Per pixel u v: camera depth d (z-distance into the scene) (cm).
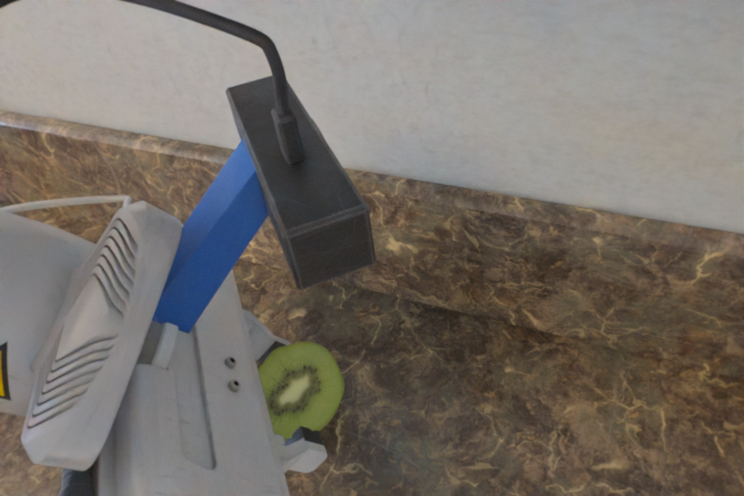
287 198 18.0
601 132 28.0
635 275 30.6
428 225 33.9
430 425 32.2
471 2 26.2
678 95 25.5
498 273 34.4
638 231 29.1
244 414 24.4
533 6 25.3
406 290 38.7
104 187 44.2
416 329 37.7
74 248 21.2
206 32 32.9
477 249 33.7
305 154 19.9
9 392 19.3
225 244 21.8
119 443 19.9
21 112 44.9
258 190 20.8
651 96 25.9
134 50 36.0
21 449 32.7
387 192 33.5
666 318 31.8
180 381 23.4
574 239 30.6
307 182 18.5
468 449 30.9
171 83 36.7
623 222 29.5
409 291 38.6
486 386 33.9
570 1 24.6
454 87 29.3
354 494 29.4
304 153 20.0
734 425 31.0
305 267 17.6
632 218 29.7
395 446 31.3
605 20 24.5
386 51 29.4
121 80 38.2
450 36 27.6
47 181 46.7
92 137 40.8
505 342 36.3
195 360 25.2
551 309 34.7
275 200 18.0
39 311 19.0
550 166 30.3
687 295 30.2
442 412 32.8
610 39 25.0
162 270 18.7
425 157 33.0
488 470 29.9
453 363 35.4
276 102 18.4
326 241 17.3
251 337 33.1
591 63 26.0
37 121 42.9
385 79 30.5
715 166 27.0
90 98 40.6
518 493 28.9
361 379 34.9
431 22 27.5
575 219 30.1
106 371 17.1
